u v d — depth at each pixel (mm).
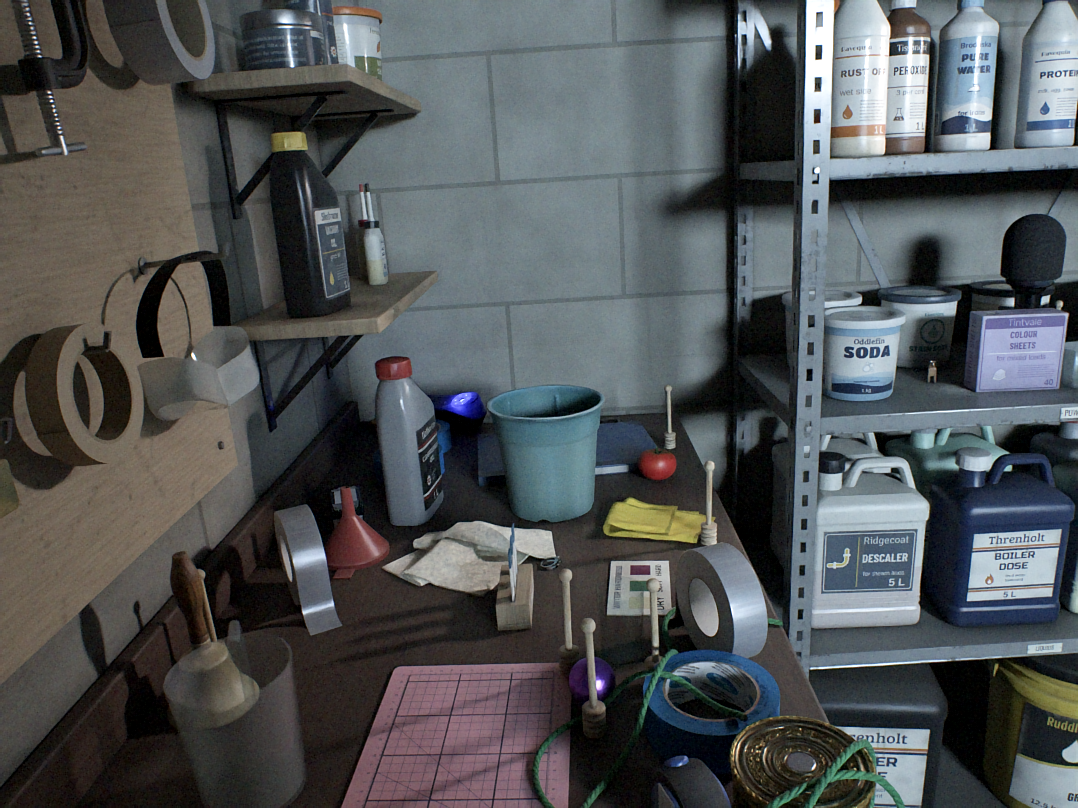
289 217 977
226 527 962
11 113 582
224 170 1010
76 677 654
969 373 1213
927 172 1026
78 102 667
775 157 1424
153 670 739
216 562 887
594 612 850
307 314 1012
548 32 1365
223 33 1025
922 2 1347
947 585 1285
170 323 811
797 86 1021
